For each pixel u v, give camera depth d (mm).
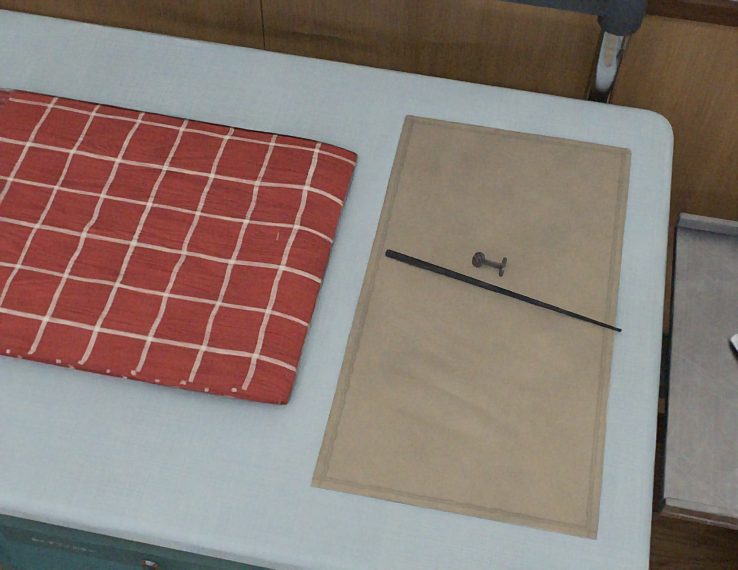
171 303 955
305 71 1143
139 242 992
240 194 1025
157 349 928
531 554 846
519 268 1002
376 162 1073
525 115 1113
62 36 1167
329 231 1009
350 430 904
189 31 1287
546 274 998
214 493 870
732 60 1161
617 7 1037
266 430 903
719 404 965
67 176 1035
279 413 912
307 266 980
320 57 1279
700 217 1067
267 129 1095
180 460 886
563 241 1020
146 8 1271
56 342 930
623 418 916
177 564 1110
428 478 880
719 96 1206
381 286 987
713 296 1031
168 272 974
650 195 1055
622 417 916
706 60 1168
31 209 1012
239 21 1258
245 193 1026
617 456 895
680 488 918
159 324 943
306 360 942
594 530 858
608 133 1101
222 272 976
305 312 958
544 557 845
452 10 1182
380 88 1131
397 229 1025
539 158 1079
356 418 910
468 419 912
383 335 957
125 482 874
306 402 919
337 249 1011
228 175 1038
